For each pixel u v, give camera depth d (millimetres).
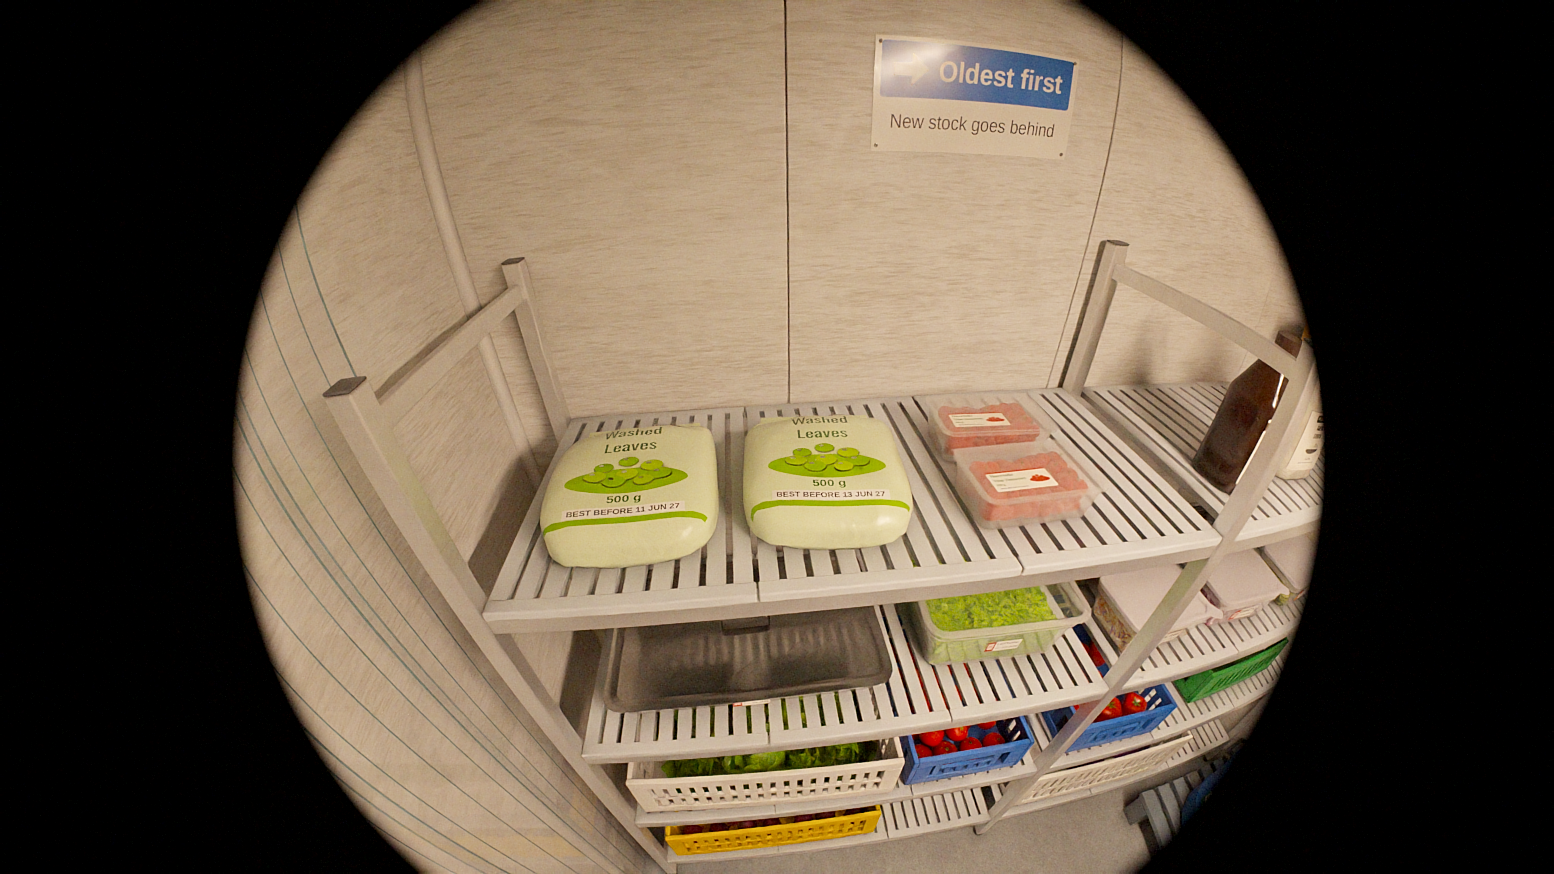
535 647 935
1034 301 870
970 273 829
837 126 677
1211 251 827
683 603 556
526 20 546
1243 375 626
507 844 705
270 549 368
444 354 519
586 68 598
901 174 724
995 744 1108
